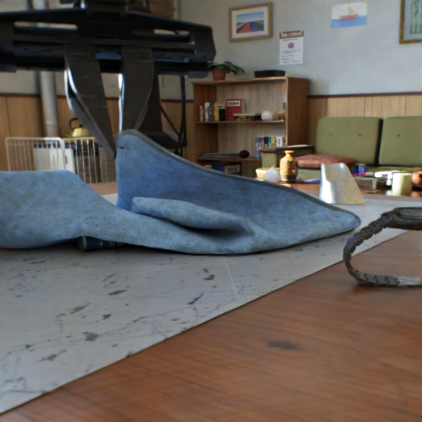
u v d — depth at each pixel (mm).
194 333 209
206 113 4933
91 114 370
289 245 341
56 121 4140
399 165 4011
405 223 251
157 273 290
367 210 490
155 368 179
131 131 363
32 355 188
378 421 146
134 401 158
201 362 183
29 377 172
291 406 155
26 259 322
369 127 4127
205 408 154
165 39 421
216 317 226
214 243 331
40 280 279
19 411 153
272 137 4621
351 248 261
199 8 5099
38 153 3718
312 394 161
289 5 4610
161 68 429
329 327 214
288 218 399
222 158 4900
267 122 4579
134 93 379
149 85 382
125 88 378
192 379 171
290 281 273
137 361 185
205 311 231
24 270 298
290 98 4460
